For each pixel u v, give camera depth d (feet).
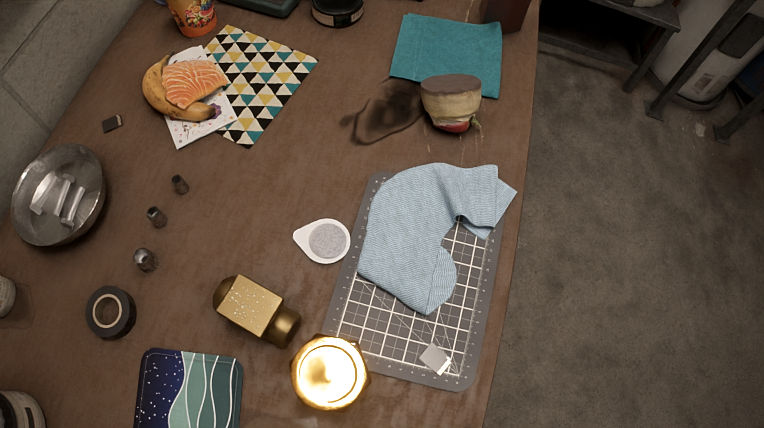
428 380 1.501
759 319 4.405
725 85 5.421
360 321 1.588
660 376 4.148
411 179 1.832
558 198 5.071
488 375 1.520
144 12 2.298
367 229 1.734
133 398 1.432
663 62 5.653
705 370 4.155
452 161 1.900
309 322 1.592
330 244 1.693
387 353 1.540
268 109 1.987
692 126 5.662
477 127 1.982
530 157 5.304
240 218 1.761
